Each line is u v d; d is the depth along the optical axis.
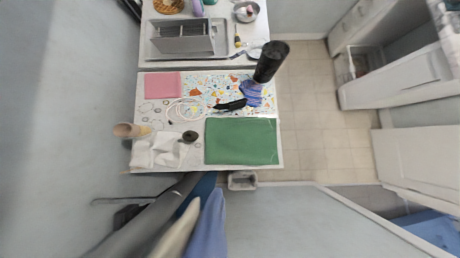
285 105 1.602
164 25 0.583
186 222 0.261
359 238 0.645
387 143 1.369
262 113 0.600
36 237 0.380
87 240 0.508
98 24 0.595
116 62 0.680
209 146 0.547
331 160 1.496
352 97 1.365
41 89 0.405
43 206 0.396
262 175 1.469
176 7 0.680
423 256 0.542
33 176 0.380
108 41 0.640
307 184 1.366
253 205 0.984
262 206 0.967
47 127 0.414
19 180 0.355
